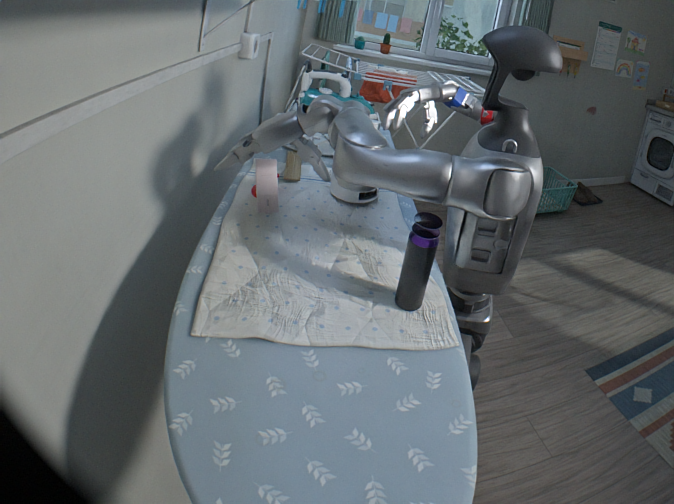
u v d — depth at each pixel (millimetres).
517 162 475
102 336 139
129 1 290
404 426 184
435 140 2504
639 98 3362
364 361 254
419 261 349
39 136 127
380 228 530
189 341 176
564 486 448
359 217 545
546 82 2860
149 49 357
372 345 277
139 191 321
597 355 1067
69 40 181
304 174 632
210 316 219
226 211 416
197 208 549
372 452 146
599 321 1300
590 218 2473
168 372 128
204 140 608
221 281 277
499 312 1310
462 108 867
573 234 2186
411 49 2501
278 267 349
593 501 382
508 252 470
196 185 553
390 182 362
